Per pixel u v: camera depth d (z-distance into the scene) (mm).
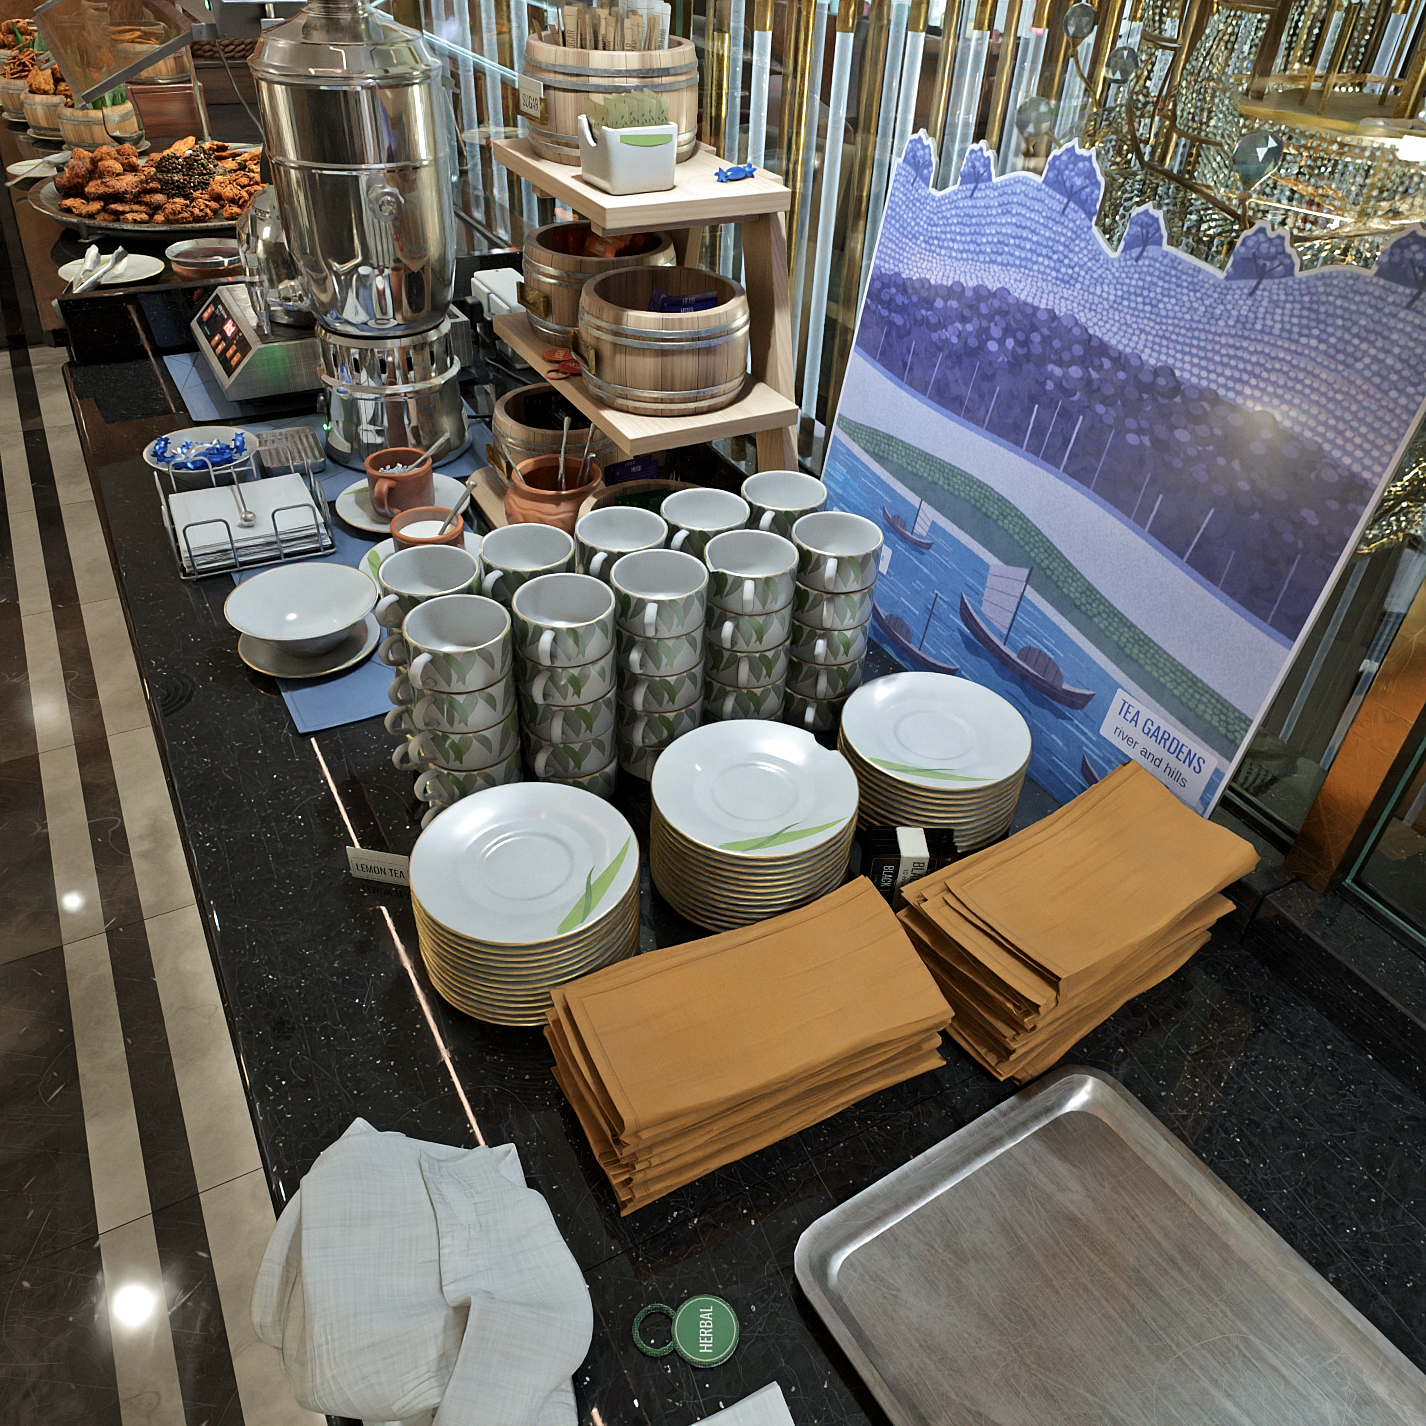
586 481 1342
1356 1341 698
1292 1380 686
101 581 2986
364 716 1164
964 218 1095
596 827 900
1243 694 912
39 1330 1511
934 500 1192
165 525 1325
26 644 2748
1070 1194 776
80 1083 1805
